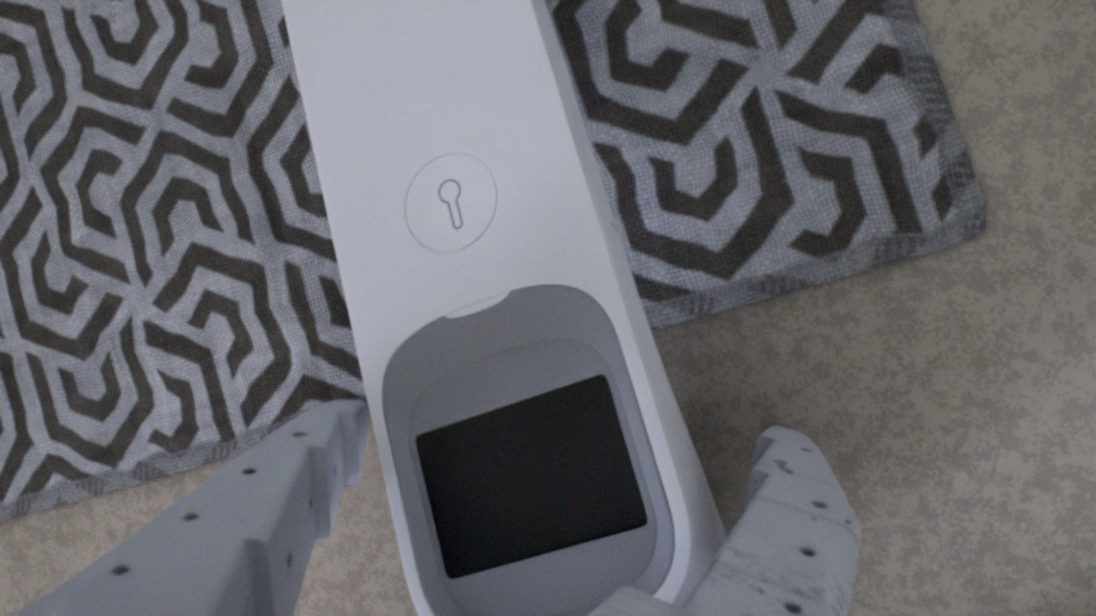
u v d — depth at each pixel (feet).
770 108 0.467
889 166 0.452
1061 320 0.435
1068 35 0.430
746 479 0.481
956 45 0.444
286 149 0.551
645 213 0.488
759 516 0.329
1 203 0.616
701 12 0.476
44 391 0.611
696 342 0.486
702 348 0.485
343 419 0.398
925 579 0.456
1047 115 0.433
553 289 0.372
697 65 0.477
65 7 0.596
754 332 0.477
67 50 0.596
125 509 0.599
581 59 0.496
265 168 0.556
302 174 0.548
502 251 0.383
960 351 0.448
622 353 0.357
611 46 0.490
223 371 0.570
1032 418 0.440
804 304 0.469
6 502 0.625
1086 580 0.435
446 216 0.396
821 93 0.460
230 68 0.560
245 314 0.563
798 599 0.286
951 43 0.444
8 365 0.618
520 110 0.390
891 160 0.451
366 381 0.396
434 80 0.408
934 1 0.446
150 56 0.577
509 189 0.386
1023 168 0.437
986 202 0.442
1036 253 0.437
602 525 0.353
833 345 0.465
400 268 0.399
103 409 0.598
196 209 0.571
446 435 0.382
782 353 0.473
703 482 0.389
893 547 0.460
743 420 0.480
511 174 0.387
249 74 0.557
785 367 0.473
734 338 0.480
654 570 0.341
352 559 0.551
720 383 0.483
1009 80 0.438
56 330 0.606
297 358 0.554
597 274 0.366
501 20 0.401
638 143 0.488
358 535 0.549
